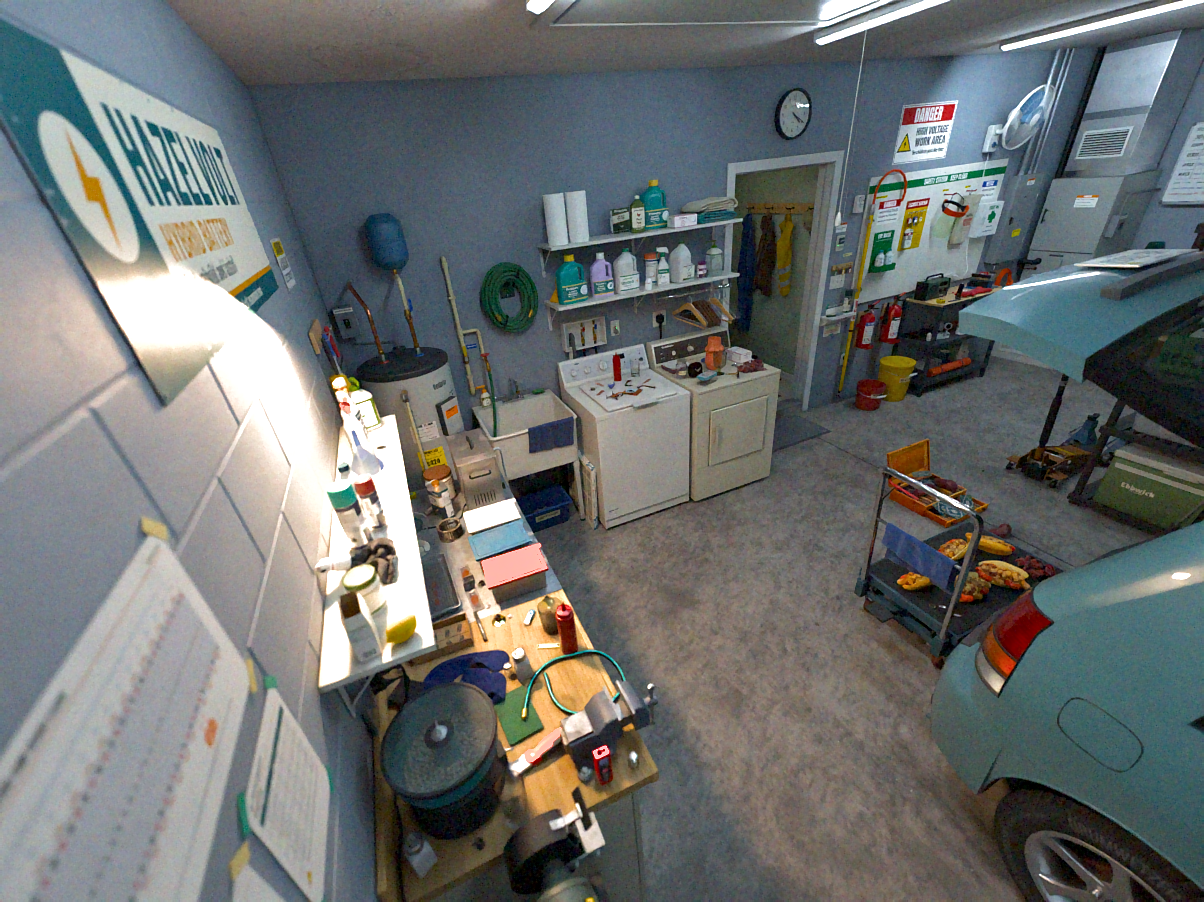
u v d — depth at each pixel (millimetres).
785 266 4722
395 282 2962
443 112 2701
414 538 1384
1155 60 3995
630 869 1441
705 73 3144
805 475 3849
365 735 1225
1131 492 2987
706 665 2471
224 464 862
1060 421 4189
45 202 586
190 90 1351
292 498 1188
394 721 1147
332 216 2706
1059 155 4696
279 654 858
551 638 1601
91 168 696
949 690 1679
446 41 2011
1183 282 1382
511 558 1816
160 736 510
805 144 3625
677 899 1696
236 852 585
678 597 2879
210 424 850
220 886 540
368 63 2208
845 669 2381
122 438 594
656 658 2533
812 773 1997
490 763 1090
